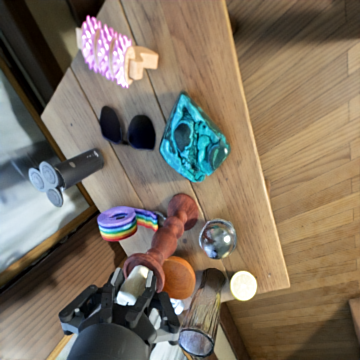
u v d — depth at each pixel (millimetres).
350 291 1083
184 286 595
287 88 747
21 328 428
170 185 462
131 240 592
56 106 450
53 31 640
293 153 839
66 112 450
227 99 347
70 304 233
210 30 313
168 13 318
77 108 437
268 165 889
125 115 413
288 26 676
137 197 507
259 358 1636
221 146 355
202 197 453
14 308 424
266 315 1363
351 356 1320
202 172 394
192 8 308
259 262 495
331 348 1337
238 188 418
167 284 606
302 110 765
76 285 541
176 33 326
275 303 1284
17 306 428
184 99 336
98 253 615
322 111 751
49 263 494
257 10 679
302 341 1385
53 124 475
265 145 854
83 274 563
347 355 1326
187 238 525
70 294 524
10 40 521
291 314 1290
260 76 752
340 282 1073
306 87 732
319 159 824
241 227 461
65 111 449
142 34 340
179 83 357
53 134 489
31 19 570
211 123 351
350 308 1105
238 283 507
